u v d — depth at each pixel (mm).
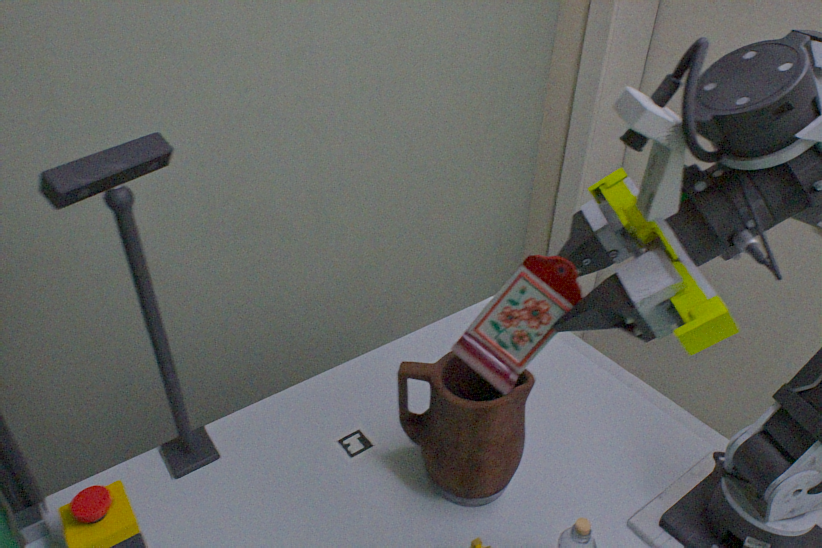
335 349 1490
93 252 1019
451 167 1439
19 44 826
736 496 649
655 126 357
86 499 651
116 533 650
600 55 1341
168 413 1271
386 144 1289
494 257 1710
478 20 1284
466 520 725
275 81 1073
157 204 1047
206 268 1165
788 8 1162
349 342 1509
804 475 578
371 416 862
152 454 800
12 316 988
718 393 1572
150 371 1196
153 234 1068
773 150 356
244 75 1034
